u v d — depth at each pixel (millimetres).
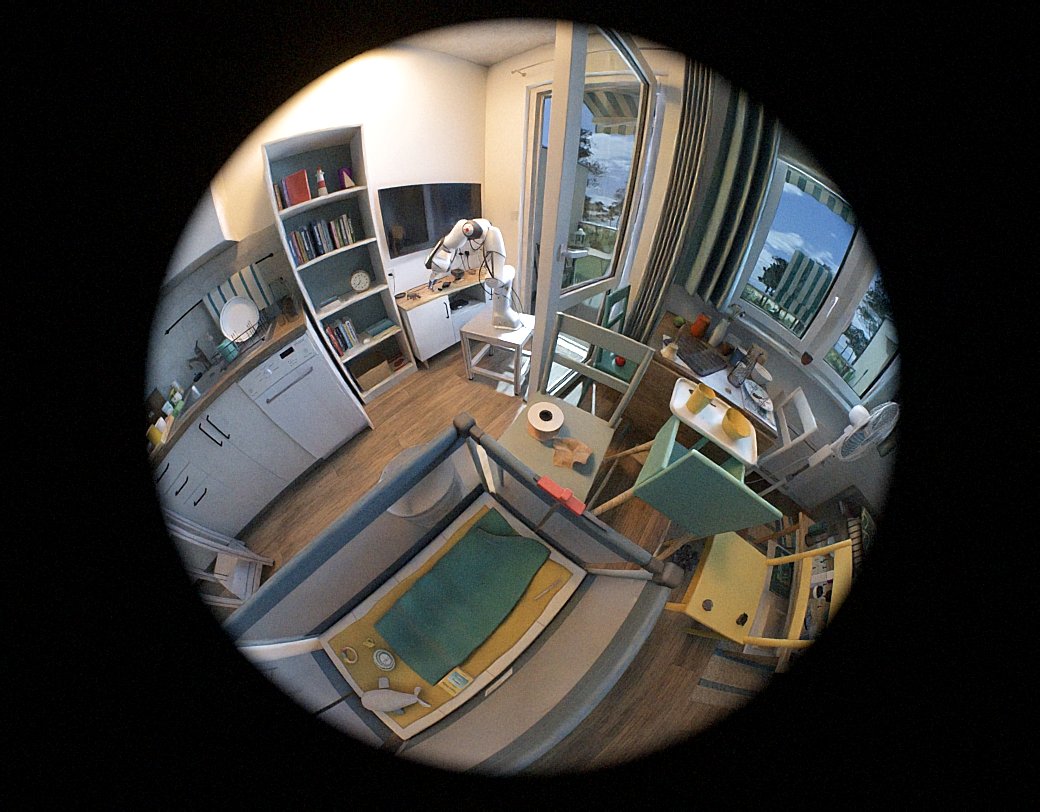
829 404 545
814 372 591
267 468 706
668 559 847
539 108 734
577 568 697
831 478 578
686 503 444
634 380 733
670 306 1166
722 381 723
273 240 541
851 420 294
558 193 520
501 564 674
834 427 533
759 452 597
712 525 410
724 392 675
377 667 323
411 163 872
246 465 578
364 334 1371
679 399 642
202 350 393
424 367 1794
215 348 448
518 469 453
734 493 308
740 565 448
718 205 518
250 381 522
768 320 748
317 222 702
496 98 710
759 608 415
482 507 860
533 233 1580
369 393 1449
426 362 1712
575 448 815
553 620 575
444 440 495
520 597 592
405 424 1387
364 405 1473
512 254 1743
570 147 403
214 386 366
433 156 931
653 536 947
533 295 2925
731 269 661
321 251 753
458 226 974
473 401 1559
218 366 490
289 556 642
